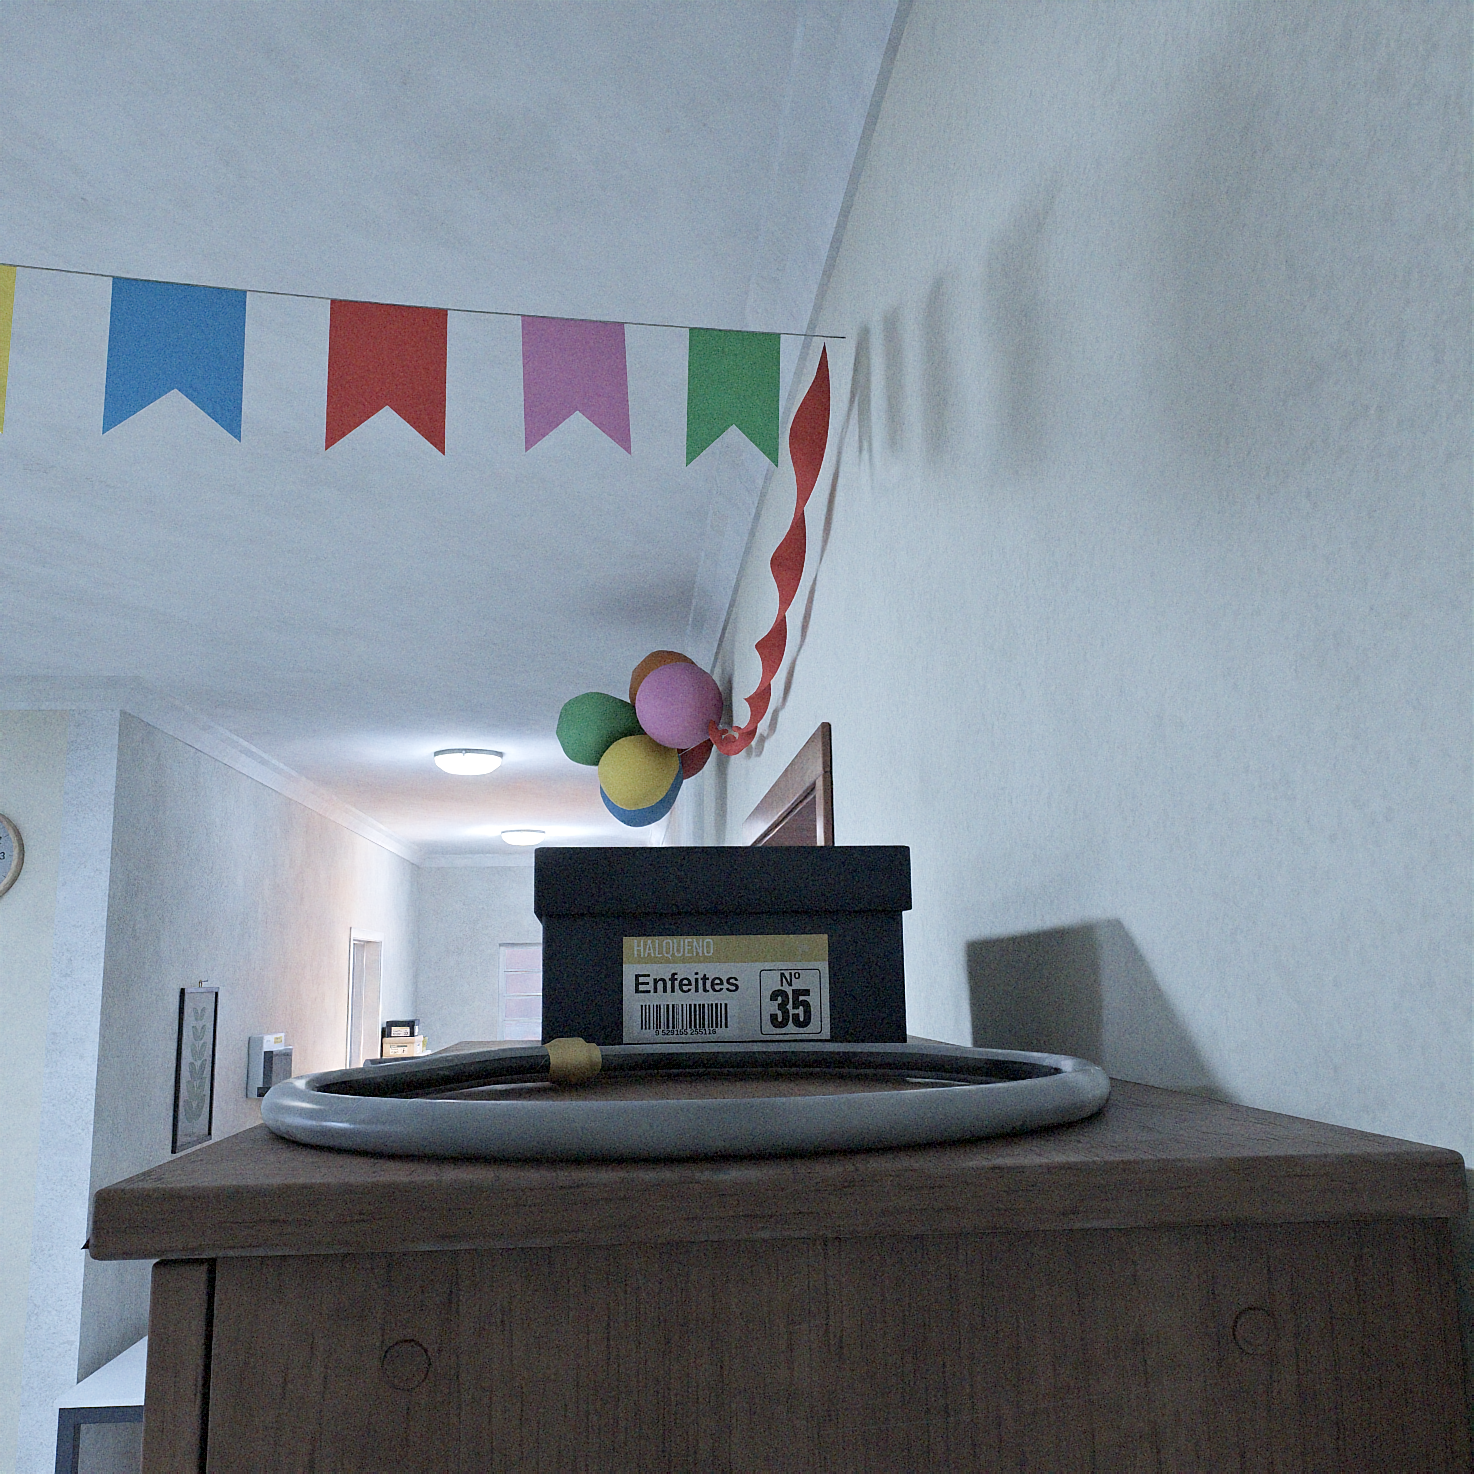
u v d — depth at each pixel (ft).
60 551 9.781
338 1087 1.756
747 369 4.871
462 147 5.094
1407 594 1.450
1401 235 1.461
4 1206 13.065
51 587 10.666
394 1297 1.198
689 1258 1.224
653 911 2.404
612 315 6.411
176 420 7.530
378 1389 1.184
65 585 10.618
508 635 12.399
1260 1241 1.269
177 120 4.907
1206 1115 1.588
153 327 3.946
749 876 2.434
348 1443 1.175
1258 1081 1.792
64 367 6.860
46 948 13.508
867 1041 2.423
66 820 13.738
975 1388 1.225
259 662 13.296
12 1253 12.999
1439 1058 1.394
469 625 12.024
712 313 6.407
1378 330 1.505
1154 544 2.142
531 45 4.541
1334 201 1.598
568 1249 1.217
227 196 5.387
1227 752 1.883
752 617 8.863
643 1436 1.195
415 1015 33.701
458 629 12.156
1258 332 1.790
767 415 4.893
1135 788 2.222
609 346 4.609
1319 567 1.634
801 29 4.429
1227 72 1.882
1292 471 1.699
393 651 12.936
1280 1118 1.545
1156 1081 2.135
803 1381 1.214
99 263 5.874
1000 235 3.017
